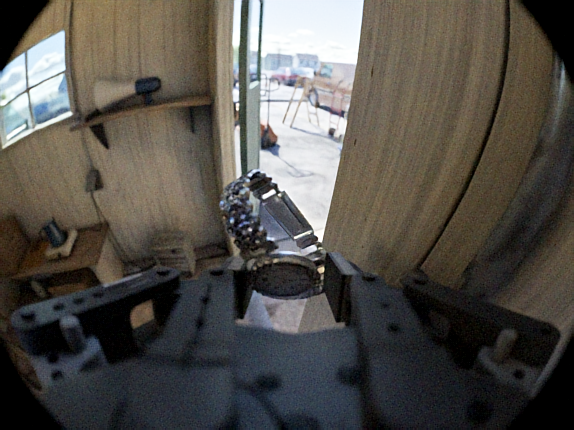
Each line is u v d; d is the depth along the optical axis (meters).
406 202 0.123
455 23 0.059
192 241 1.671
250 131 1.244
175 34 0.827
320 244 0.138
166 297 0.061
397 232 0.135
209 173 1.405
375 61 0.116
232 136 1.031
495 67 0.052
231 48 0.777
